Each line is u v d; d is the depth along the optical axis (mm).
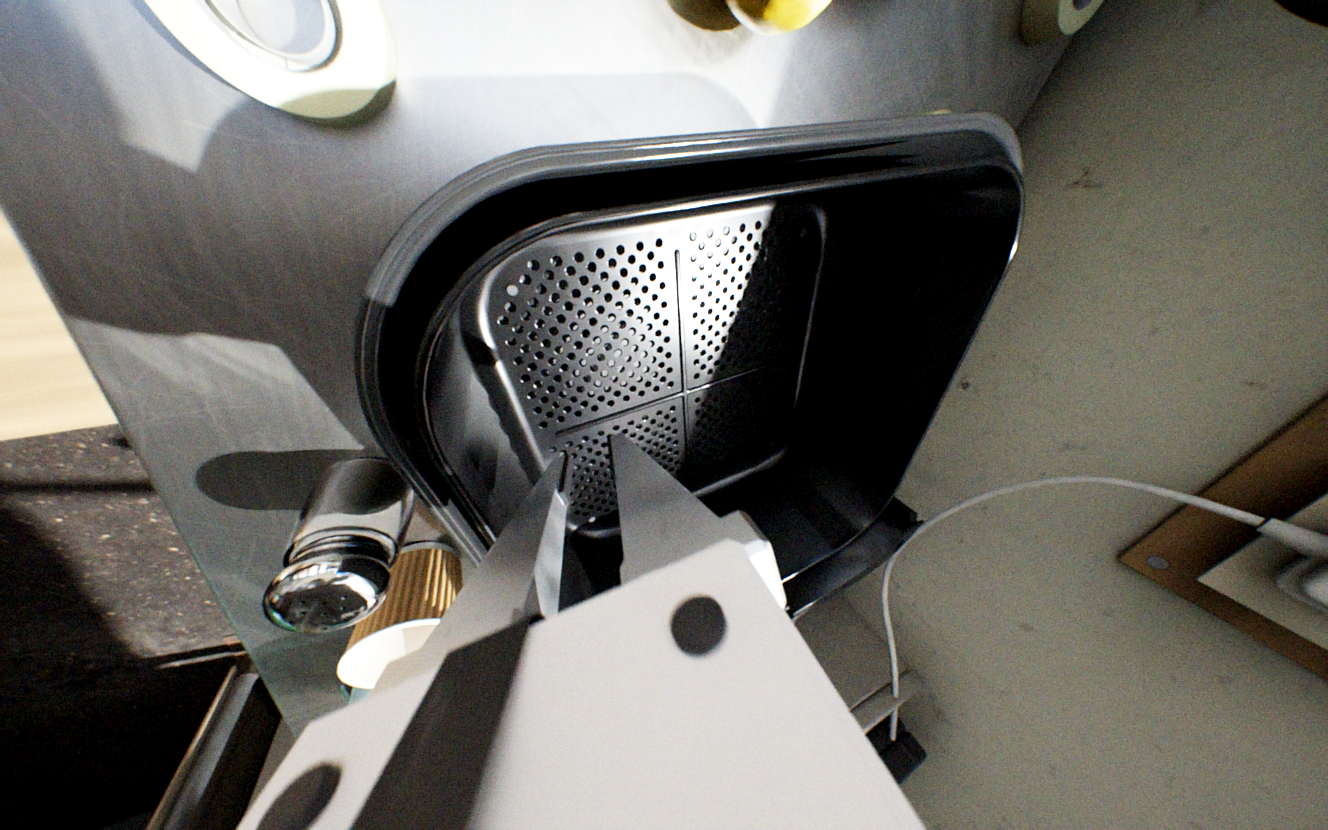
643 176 132
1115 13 234
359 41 106
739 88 172
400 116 130
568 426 216
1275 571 167
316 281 144
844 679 298
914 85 211
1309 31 179
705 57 160
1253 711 191
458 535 115
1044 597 261
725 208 184
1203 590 201
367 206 139
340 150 128
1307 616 160
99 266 119
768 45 168
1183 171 211
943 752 317
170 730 1194
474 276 71
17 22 92
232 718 988
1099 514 239
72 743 1069
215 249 128
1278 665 185
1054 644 257
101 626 931
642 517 79
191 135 113
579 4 134
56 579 835
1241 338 195
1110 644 234
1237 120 196
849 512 274
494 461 132
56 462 729
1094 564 240
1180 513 207
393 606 192
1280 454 182
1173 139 214
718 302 232
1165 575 212
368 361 78
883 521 269
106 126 106
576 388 221
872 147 143
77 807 1198
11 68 95
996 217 145
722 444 315
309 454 177
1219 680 200
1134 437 226
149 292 127
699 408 257
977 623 296
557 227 72
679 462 281
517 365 182
